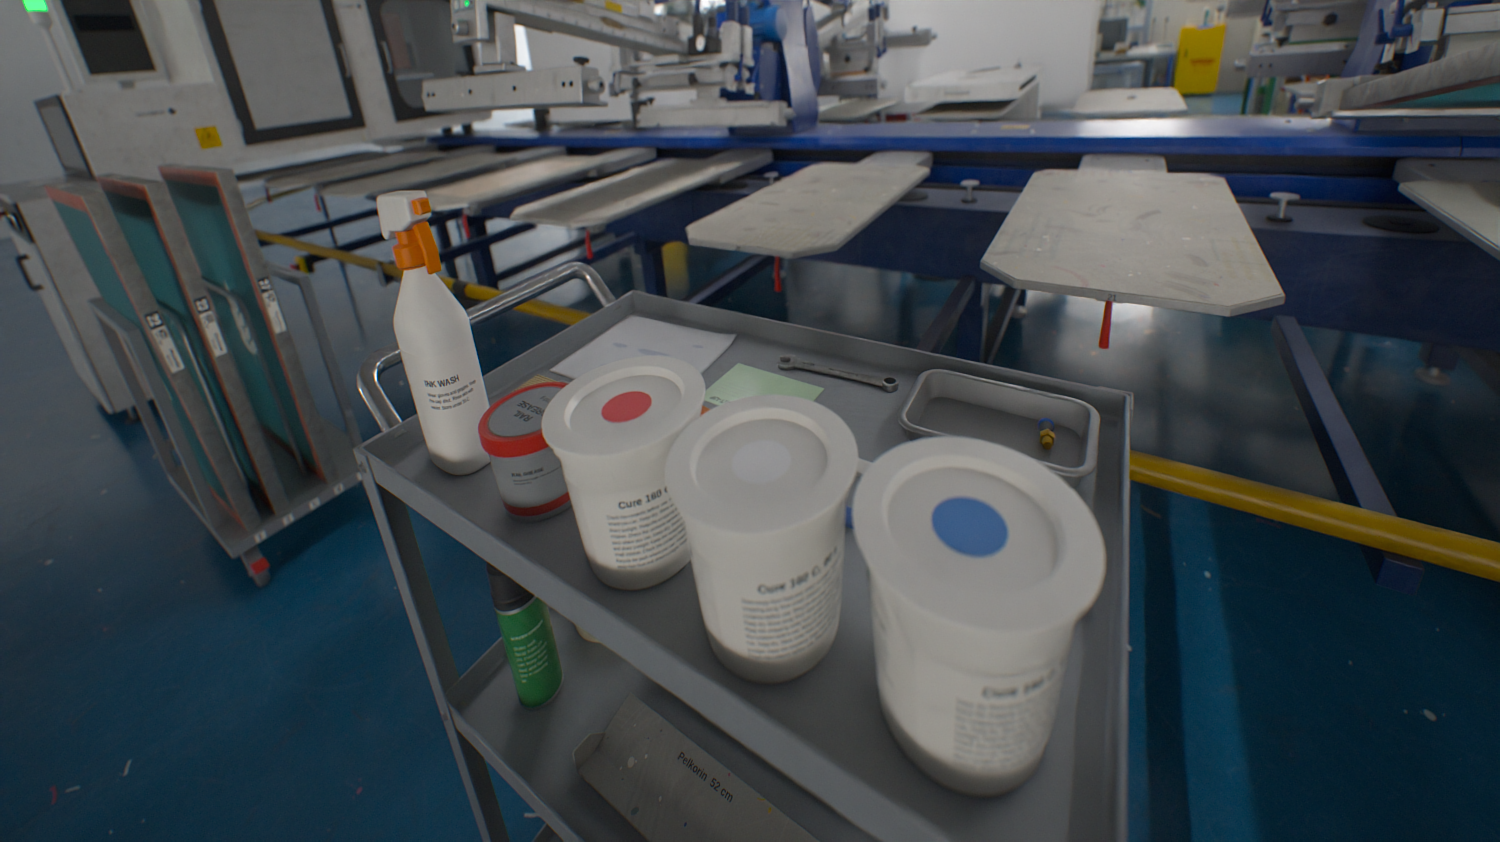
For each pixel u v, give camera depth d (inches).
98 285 72.74
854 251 78.43
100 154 103.87
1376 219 52.25
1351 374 89.33
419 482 25.34
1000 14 155.92
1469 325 47.86
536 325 136.44
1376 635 53.33
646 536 18.29
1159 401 87.81
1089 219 48.82
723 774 26.90
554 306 69.04
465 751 32.75
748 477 15.58
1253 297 33.48
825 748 14.31
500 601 28.86
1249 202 60.26
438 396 24.05
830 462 15.40
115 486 93.70
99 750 54.97
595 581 19.59
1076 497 13.47
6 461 103.87
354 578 71.27
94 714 58.33
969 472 14.97
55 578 76.17
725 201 88.53
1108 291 36.13
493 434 21.55
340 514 82.28
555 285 37.49
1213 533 65.21
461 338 24.14
